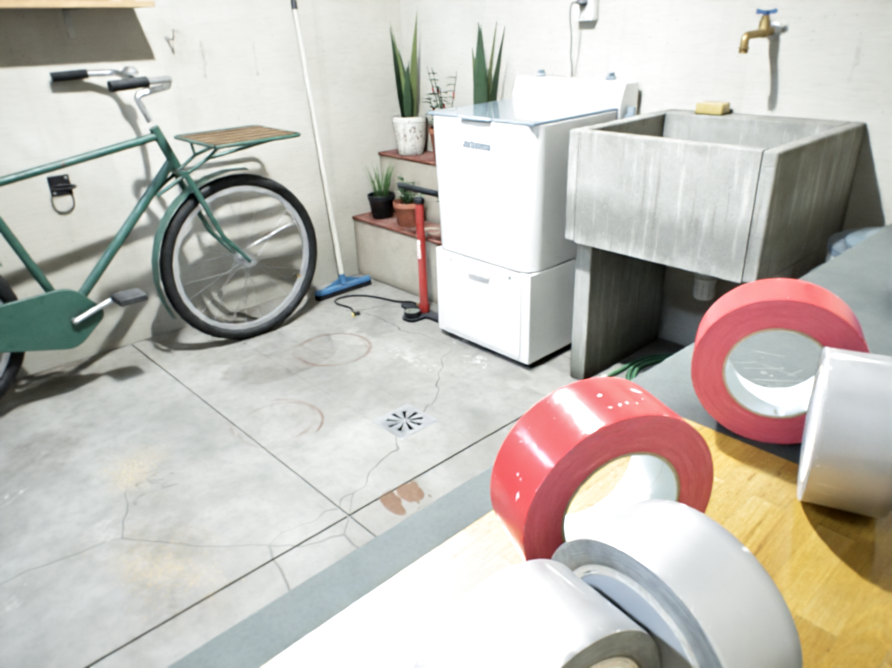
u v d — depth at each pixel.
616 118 2.420
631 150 1.940
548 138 2.190
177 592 1.595
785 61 2.106
